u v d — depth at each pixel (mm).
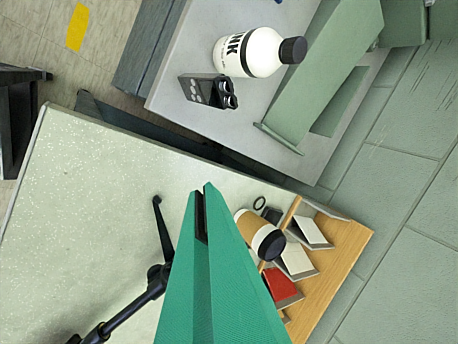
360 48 460
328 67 441
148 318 382
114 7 759
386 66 672
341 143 714
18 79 405
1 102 498
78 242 249
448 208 491
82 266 264
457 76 540
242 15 318
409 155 570
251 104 400
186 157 292
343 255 588
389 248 550
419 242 512
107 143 225
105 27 766
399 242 538
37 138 189
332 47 416
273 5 343
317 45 393
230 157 1045
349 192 655
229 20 310
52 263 241
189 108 327
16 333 248
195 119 341
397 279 523
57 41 707
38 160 196
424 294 483
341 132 677
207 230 87
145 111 967
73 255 252
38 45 685
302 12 385
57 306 266
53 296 257
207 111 349
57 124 193
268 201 469
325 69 440
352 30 418
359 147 668
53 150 199
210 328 69
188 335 62
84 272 269
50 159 201
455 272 458
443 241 483
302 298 619
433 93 567
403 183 564
